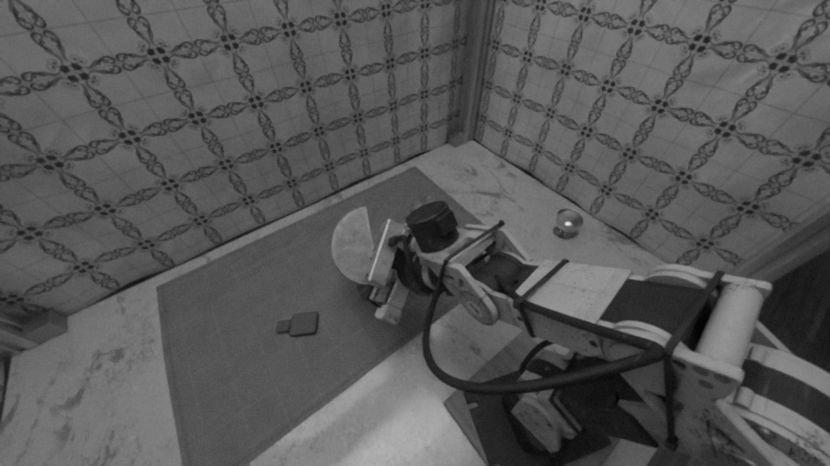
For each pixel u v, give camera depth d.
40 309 0.552
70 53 0.395
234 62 0.504
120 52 0.422
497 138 0.892
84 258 0.553
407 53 0.695
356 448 0.440
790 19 0.385
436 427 0.456
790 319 1.378
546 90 0.705
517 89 0.761
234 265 0.658
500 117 0.846
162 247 0.617
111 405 0.481
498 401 0.459
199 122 0.529
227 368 0.515
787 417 0.156
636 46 0.527
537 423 0.349
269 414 0.469
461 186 0.826
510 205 0.775
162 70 0.459
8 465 0.431
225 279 0.634
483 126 0.921
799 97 0.404
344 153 0.763
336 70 0.621
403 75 0.724
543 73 0.689
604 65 0.578
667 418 0.187
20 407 0.480
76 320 0.577
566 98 0.672
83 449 0.443
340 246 0.488
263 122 0.591
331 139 0.713
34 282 0.519
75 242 0.530
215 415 0.469
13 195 0.446
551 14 0.615
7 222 0.459
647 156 0.589
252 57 0.514
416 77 0.751
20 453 0.440
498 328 0.558
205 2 0.439
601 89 0.601
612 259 0.659
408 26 0.656
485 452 0.418
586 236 0.703
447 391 0.489
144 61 0.442
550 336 0.249
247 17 0.478
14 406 0.481
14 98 0.385
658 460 1.045
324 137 0.697
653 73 0.524
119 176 0.503
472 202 0.784
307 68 0.583
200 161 0.569
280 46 0.532
